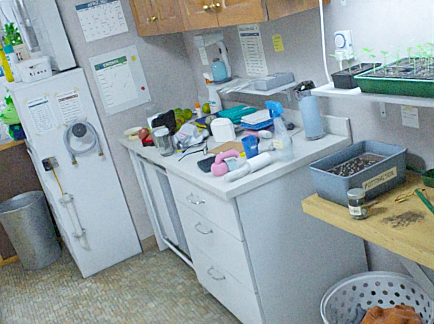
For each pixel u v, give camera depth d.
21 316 3.084
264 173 1.969
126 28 3.140
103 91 3.142
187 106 3.440
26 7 3.382
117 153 3.266
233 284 2.270
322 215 1.814
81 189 3.237
